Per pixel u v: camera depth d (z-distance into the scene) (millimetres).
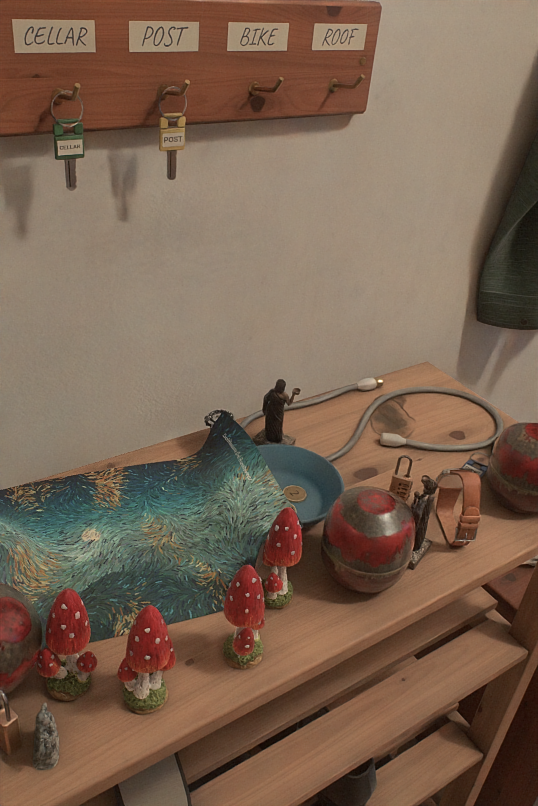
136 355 760
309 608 637
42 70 554
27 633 504
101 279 692
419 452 841
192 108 637
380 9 693
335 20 672
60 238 649
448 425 892
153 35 586
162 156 664
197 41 609
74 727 528
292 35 655
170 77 612
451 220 928
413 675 893
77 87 534
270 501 692
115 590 634
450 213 921
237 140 698
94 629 599
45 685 554
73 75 568
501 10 800
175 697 555
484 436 879
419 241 915
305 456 775
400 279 931
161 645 507
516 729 1175
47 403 728
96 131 619
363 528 610
